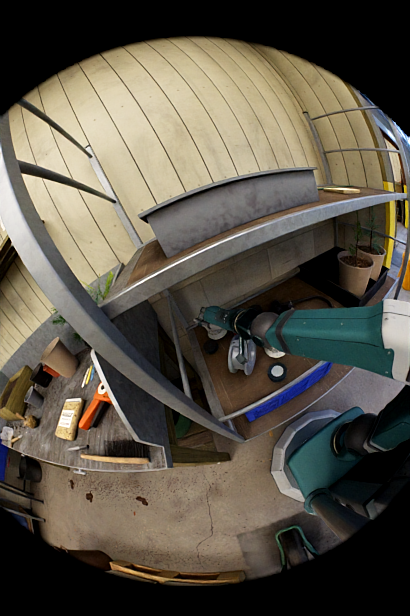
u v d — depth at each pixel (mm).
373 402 515
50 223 495
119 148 412
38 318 711
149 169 507
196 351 736
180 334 1018
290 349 233
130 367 175
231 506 473
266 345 291
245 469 666
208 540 264
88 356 798
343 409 641
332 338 147
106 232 613
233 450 804
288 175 191
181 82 213
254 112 363
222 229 226
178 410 260
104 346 151
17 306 621
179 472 773
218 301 951
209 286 885
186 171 546
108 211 566
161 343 848
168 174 539
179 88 244
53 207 461
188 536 310
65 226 533
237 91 265
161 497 618
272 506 381
